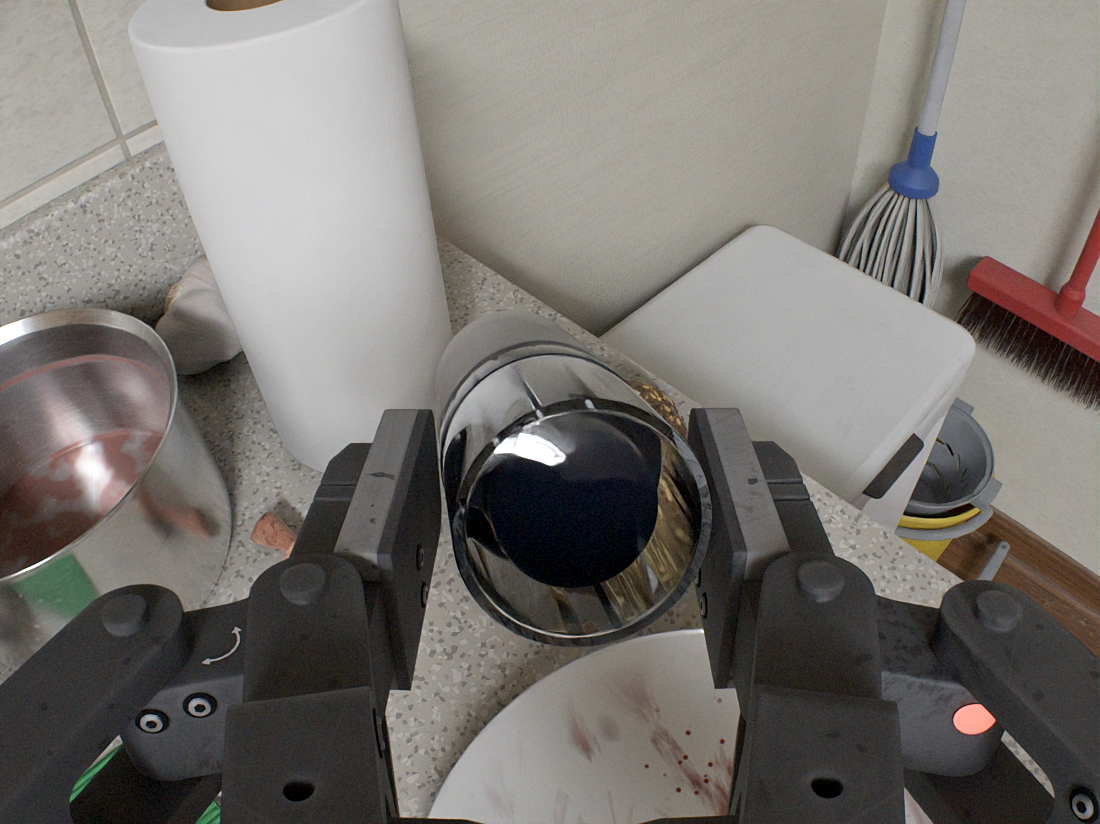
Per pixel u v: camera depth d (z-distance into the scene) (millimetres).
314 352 356
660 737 309
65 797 68
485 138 661
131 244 466
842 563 92
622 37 710
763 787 60
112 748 327
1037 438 1237
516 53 634
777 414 791
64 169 431
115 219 450
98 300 467
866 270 1187
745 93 898
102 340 387
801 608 85
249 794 59
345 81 281
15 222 417
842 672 77
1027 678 75
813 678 77
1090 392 1043
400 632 101
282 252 317
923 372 820
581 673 317
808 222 1197
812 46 949
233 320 367
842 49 1006
